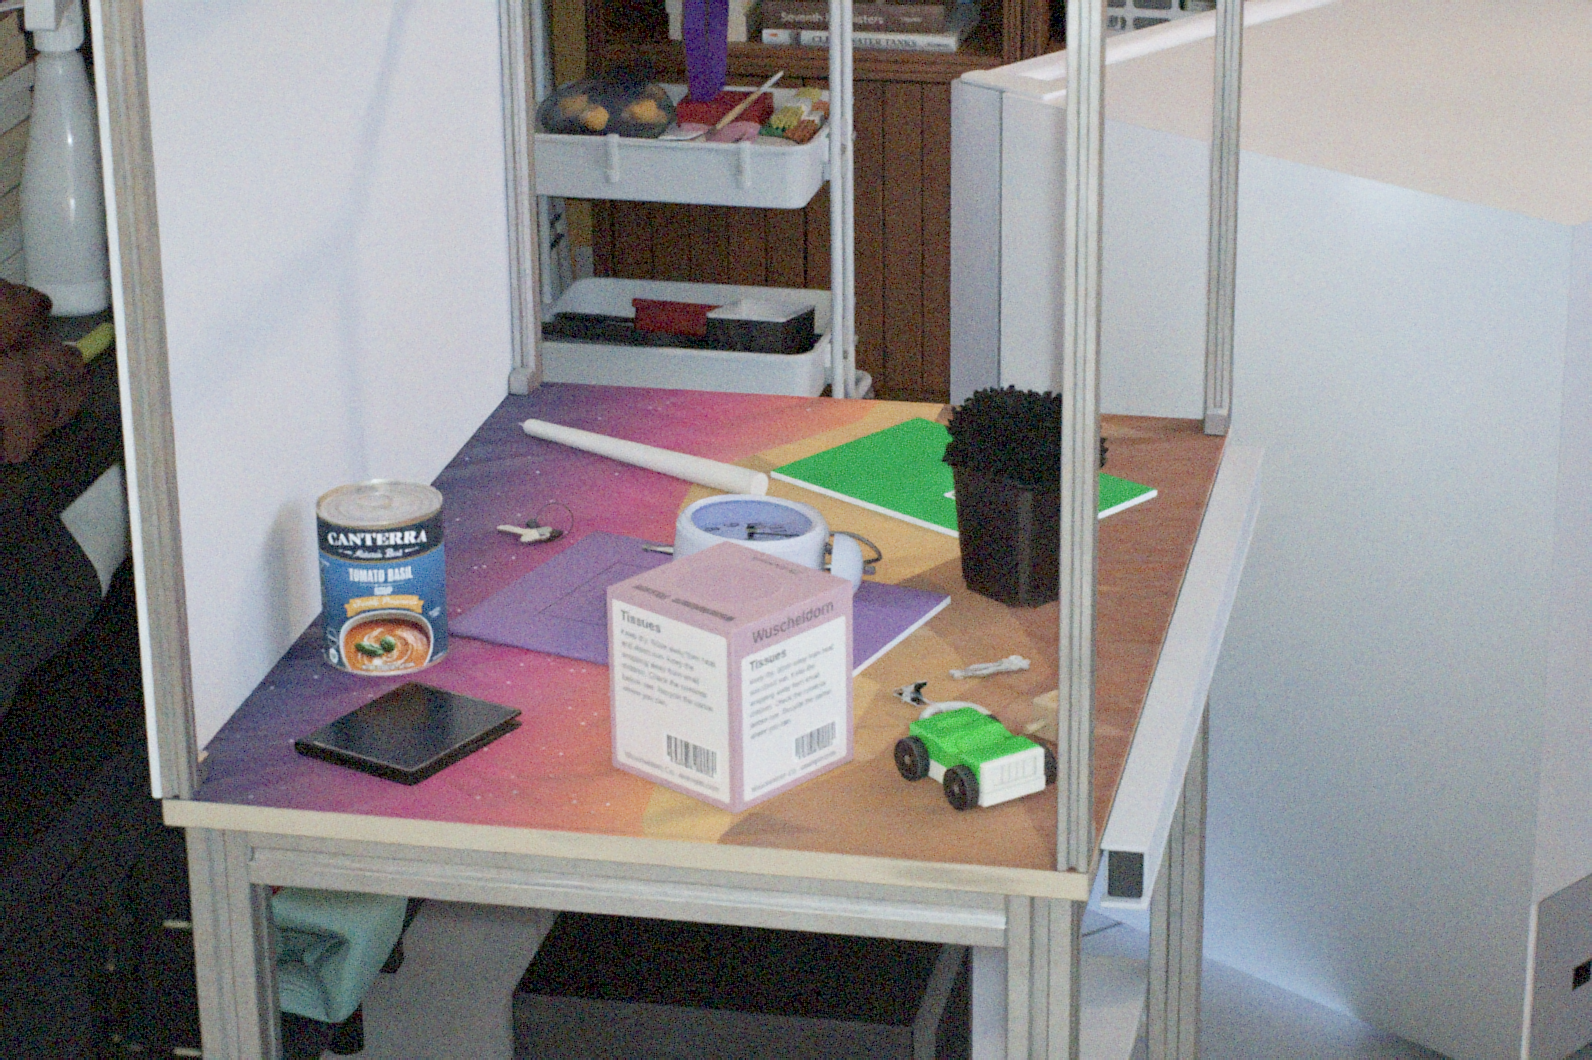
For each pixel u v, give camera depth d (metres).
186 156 2.443
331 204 2.730
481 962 3.818
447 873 2.466
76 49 3.081
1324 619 3.536
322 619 2.675
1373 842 3.565
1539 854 3.436
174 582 2.413
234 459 2.566
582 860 2.433
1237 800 3.676
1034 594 2.748
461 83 3.022
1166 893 3.231
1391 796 3.534
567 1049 2.751
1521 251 3.267
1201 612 2.750
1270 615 3.583
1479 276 3.306
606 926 2.838
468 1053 3.644
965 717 2.492
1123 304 3.613
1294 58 3.770
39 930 2.721
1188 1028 3.272
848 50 4.953
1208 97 3.633
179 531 2.416
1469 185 3.340
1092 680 2.310
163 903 2.968
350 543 2.621
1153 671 2.650
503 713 2.564
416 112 2.912
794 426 3.127
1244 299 3.504
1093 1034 3.179
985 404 2.748
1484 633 3.405
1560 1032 3.542
